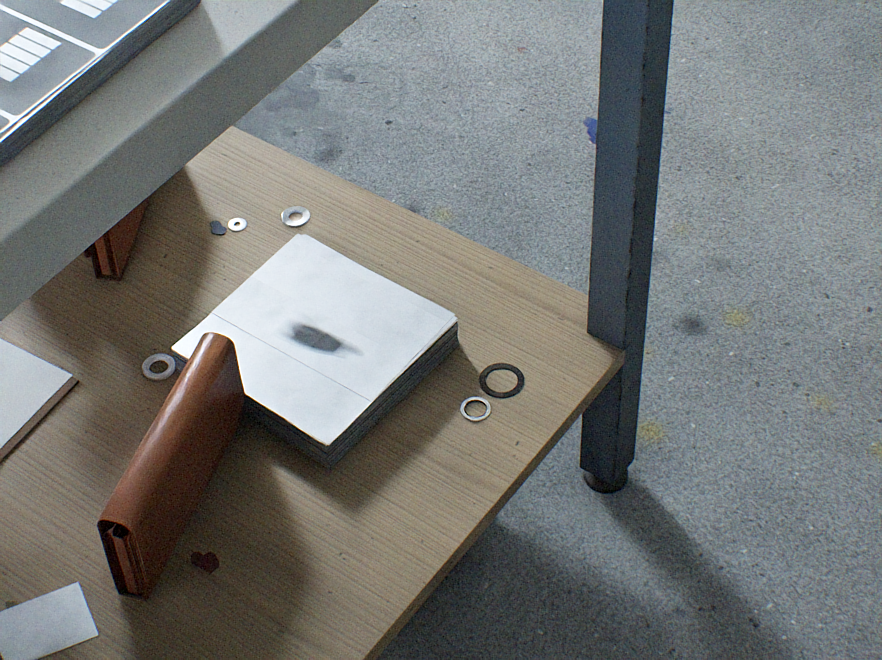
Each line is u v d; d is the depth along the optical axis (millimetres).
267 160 1732
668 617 1581
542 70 2156
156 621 1350
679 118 2078
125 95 781
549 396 1494
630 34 1290
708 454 1714
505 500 1433
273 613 1350
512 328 1553
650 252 1480
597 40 2193
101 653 1332
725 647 1556
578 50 2181
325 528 1406
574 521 1664
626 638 1568
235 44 804
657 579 1612
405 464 1449
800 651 1548
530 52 2183
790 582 1601
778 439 1722
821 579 1602
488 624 1586
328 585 1366
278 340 1512
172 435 1345
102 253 1597
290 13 825
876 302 1848
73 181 742
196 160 1737
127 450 1475
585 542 1646
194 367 1393
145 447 1336
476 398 1494
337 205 1680
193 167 1730
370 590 1361
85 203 753
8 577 1387
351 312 1532
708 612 1583
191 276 1620
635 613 1586
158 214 1683
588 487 1692
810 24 2196
